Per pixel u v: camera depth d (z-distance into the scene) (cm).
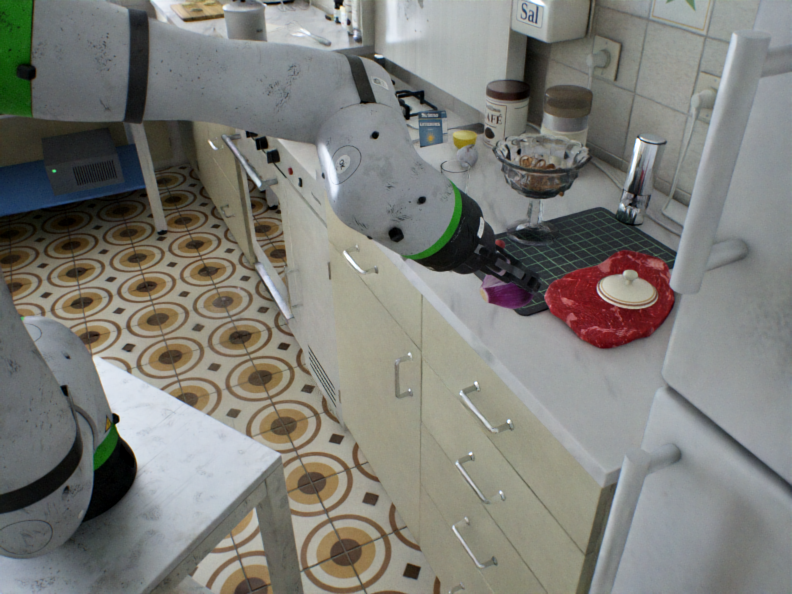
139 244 303.9
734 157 44.4
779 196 47.7
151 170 293.4
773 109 46.3
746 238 51.1
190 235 310.5
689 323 58.7
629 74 143.9
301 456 200.0
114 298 268.9
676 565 69.0
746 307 52.8
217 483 93.0
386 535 177.5
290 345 243.1
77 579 81.1
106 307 263.9
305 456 200.0
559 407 90.7
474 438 117.1
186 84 67.0
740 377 55.1
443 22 196.1
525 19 151.6
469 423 117.4
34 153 337.6
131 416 103.8
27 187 300.0
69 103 63.4
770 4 44.5
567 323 104.7
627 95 146.0
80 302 266.9
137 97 65.3
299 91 71.1
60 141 307.1
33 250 300.8
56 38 60.0
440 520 144.5
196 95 68.0
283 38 253.0
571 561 97.5
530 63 173.4
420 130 179.2
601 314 104.4
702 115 128.9
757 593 59.6
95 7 62.8
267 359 236.8
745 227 50.9
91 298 269.1
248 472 94.5
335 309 175.3
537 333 104.0
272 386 225.3
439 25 198.6
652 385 94.0
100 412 85.7
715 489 61.1
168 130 363.3
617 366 97.4
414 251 75.4
